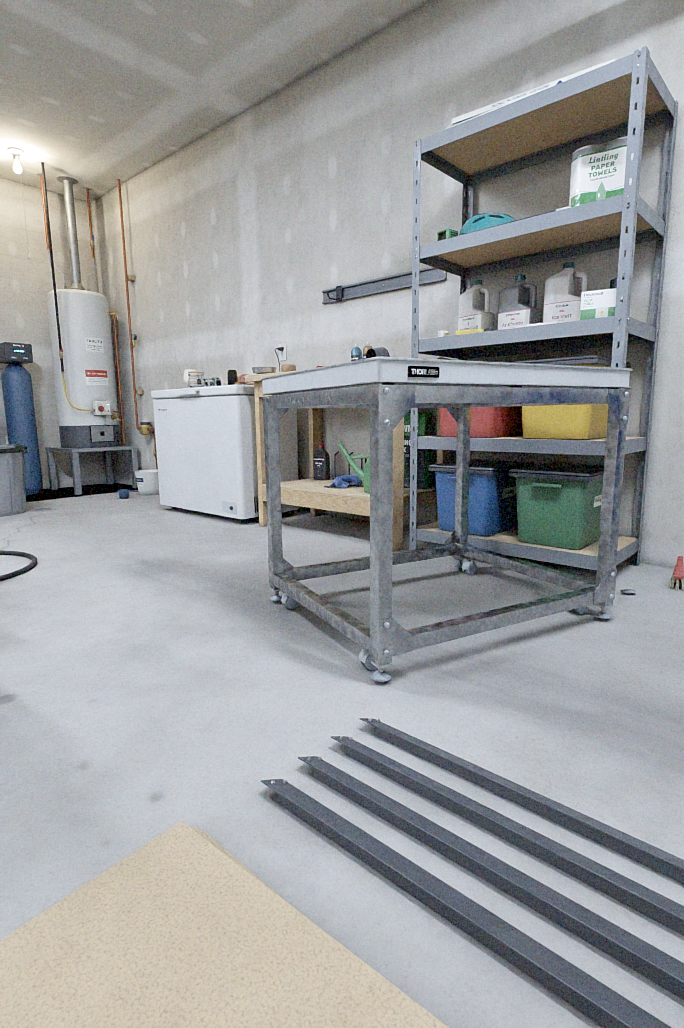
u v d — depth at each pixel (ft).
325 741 3.732
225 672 4.754
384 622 4.395
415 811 3.065
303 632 5.615
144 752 3.632
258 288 12.773
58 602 6.614
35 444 16.095
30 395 15.865
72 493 16.234
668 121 7.059
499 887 2.558
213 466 11.492
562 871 2.656
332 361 11.556
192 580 7.447
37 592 7.004
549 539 7.459
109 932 2.249
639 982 2.138
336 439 11.777
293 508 12.104
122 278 16.749
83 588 7.148
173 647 5.283
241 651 5.176
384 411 4.111
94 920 2.303
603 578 5.666
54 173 15.320
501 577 7.437
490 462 8.760
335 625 5.067
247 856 2.765
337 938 2.327
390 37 9.656
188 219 14.183
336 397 4.649
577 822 2.907
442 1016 2.024
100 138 13.429
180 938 2.219
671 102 6.797
